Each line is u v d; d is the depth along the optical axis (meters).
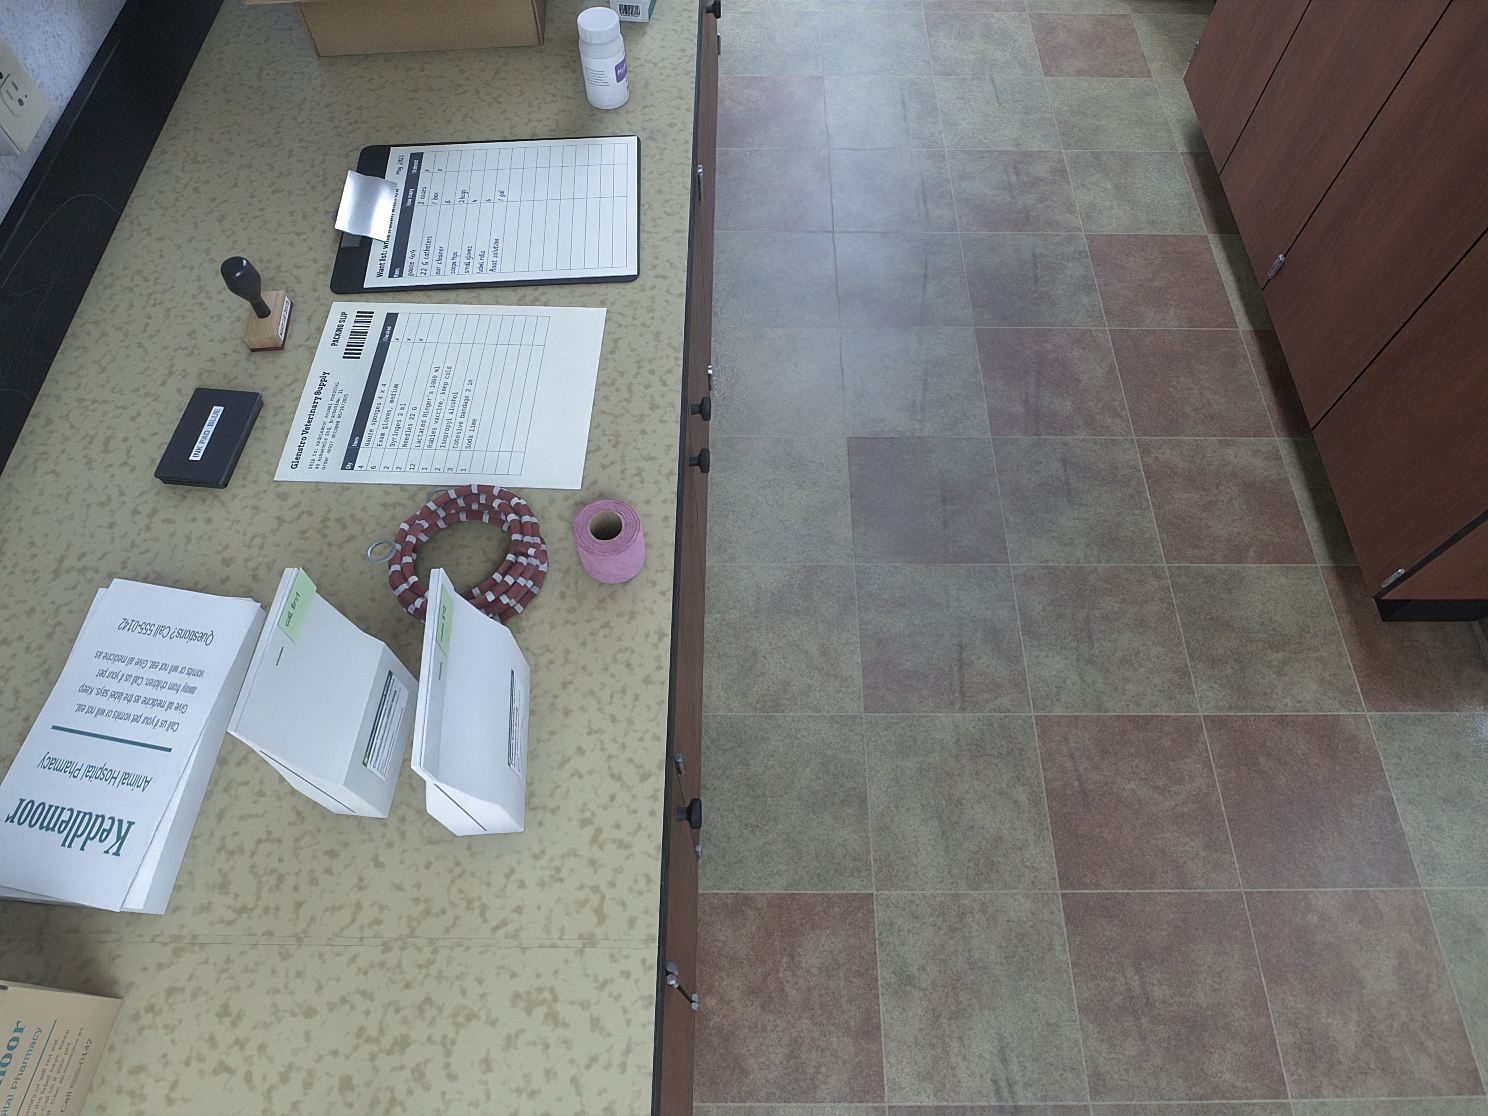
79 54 0.960
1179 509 1.875
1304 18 1.851
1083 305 2.139
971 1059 1.405
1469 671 1.705
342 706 0.624
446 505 0.793
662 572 0.791
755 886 1.528
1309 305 1.847
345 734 0.622
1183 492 1.894
